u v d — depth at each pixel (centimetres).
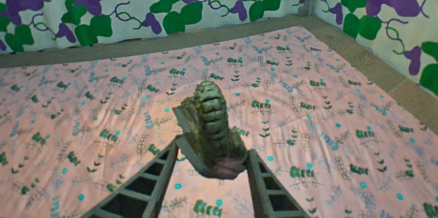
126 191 6.0
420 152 23.4
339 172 25.0
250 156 10.4
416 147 24.5
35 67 51.9
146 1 66.9
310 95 43.8
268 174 8.5
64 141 31.0
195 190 25.3
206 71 55.0
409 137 26.9
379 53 53.5
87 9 62.3
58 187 22.2
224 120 9.0
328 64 53.7
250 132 36.1
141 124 38.0
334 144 30.5
